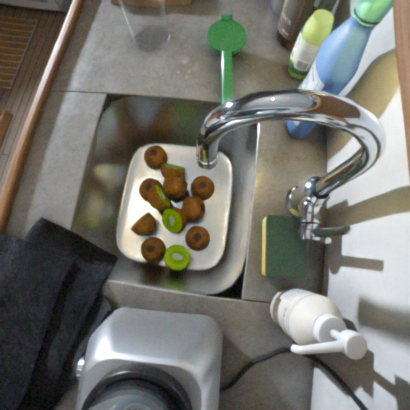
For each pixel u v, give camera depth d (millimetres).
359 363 252
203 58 479
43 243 380
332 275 351
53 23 1663
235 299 381
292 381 350
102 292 380
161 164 556
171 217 535
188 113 502
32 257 363
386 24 277
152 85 464
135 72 472
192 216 525
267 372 353
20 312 341
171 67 474
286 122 435
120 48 487
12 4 1627
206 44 488
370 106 298
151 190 520
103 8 516
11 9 1692
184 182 543
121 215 568
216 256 549
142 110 505
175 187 532
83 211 439
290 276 356
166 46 487
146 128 561
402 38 95
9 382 318
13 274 354
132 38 493
